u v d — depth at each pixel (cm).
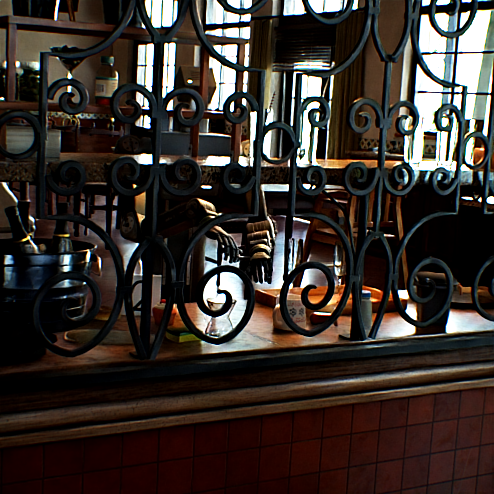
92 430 251.2
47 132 247.8
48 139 248.2
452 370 310.2
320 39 1032.0
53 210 1068.6
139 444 260.9
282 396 279.2
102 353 258.8
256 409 275.3
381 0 929.8
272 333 292.3
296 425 285.6
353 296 281.8
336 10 976.8
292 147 263.5
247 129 1128.4
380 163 279.0
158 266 359.3
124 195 241.8
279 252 859.6
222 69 1235.4
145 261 251.7
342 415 293.4
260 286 695.4
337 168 275.9
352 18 952.0
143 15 236.9
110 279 689.5
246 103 1155.1
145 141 334.5
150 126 1412.9
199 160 271.7
